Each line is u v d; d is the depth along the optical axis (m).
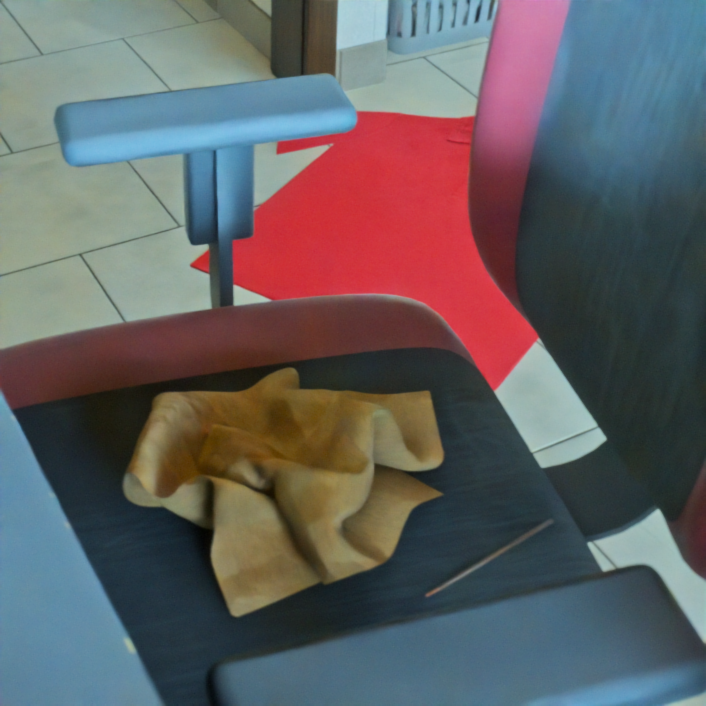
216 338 1.107
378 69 2.536
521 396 1.795
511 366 1.843
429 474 0.996
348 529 0.935
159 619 0.875
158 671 0.841
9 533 0.599
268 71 2.587
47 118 2.411
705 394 0.832
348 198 2.198
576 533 0.960
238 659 0.633
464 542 0.939
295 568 0.902
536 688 0.620
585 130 0.961
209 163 1.113
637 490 1.041
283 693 0.615
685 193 0.844
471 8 2.667
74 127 1.060
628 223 0.908
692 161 0.837
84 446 1.013
